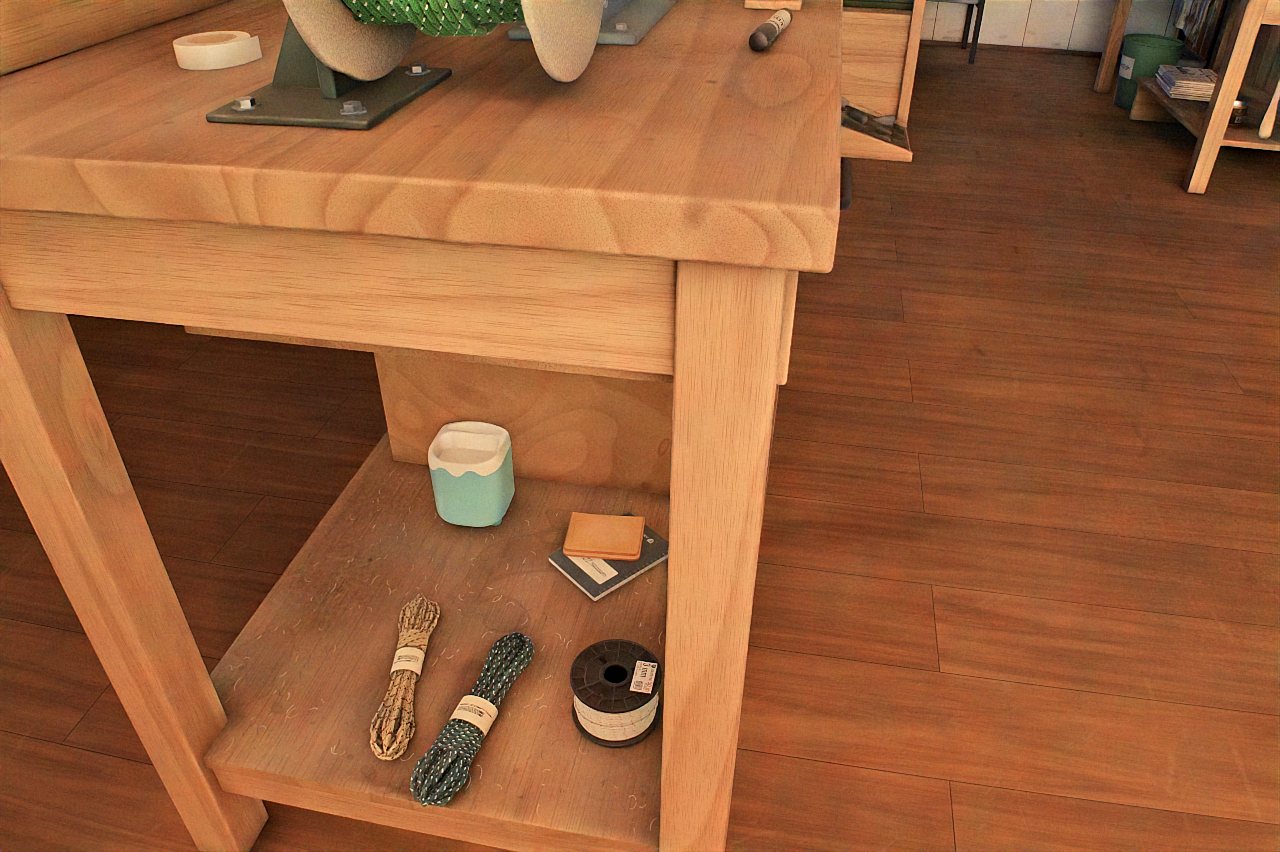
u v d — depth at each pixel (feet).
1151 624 4.688
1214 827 3.714
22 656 4.432
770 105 2.078
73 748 3.995
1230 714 4.201
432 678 3.561
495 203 1.645
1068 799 3.840
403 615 3.786
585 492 4.543
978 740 4.098
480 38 2.681
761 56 2.502
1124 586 4.925
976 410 6.381
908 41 11.365
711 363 1.863
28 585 4.848
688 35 2.731
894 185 10.216
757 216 1.567
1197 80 11.451
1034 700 4.284
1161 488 5.651
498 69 2.352
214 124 1.945
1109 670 4.434
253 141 1.840
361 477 4.626
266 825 3.713
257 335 2.320
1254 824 3.720
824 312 7.600
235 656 3.635
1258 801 3.811
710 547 2.145
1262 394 6.597
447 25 1.843
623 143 1.827
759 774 3.953
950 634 4.637
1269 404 6.483
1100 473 5.779
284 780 3.201
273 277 2.006
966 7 16.153
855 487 5.645
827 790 3.887
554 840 3.107
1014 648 4.557
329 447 5.950
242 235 1.959
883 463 5.854
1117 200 9.958
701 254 1.626
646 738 3.340
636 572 4.027
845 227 9.157
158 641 2.924
